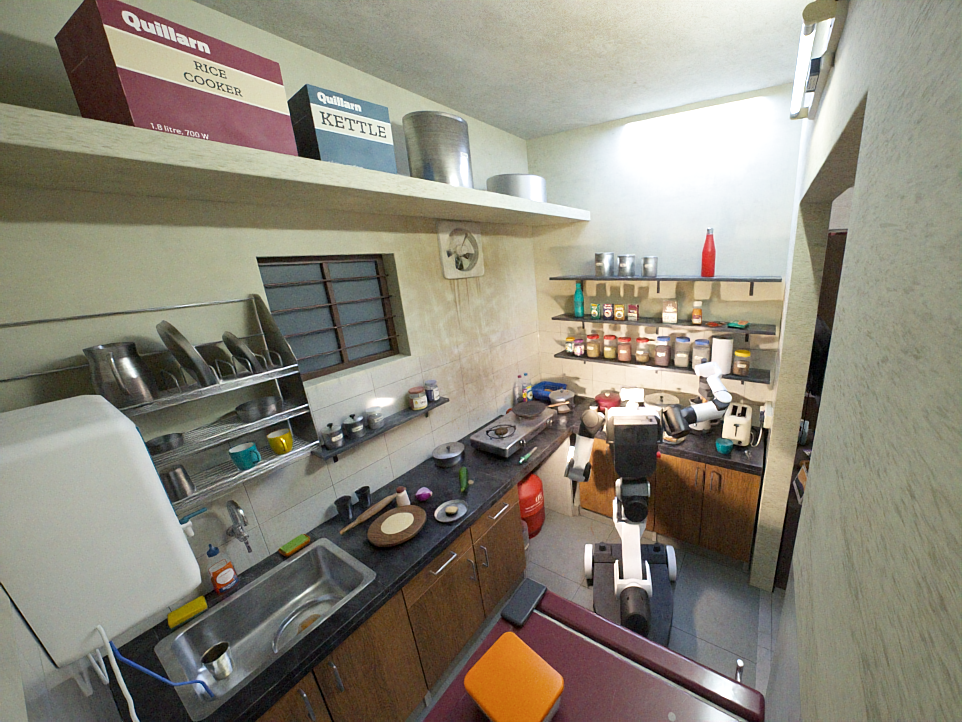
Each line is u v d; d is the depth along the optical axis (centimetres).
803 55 80.3
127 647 109.4
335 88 150.2
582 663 64.3
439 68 160.2
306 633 113.4
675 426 168.5
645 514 160.3
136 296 106.9
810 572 46.3
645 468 163.1
